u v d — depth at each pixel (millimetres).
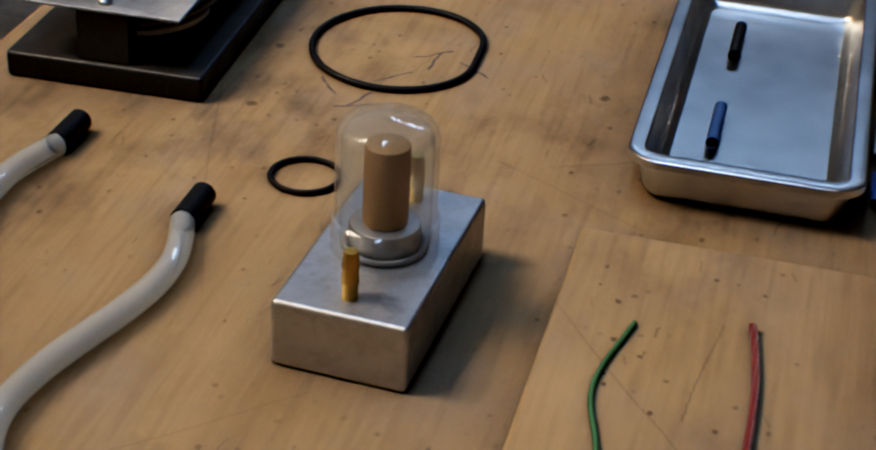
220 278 603
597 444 508
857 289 594
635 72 767
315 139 697
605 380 540
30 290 590
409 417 538
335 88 739
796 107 738
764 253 636
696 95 743
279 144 692
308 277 558
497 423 537
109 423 528
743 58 779
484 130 711
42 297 587
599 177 681
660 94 699
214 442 522
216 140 692
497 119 720
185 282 599
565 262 623
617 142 707
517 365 565
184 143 689
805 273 602
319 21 799
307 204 651
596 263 601
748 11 826
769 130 717
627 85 755
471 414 541
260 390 547
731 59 773
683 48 761
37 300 585
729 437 517
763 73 766
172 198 650
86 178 660
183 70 720
